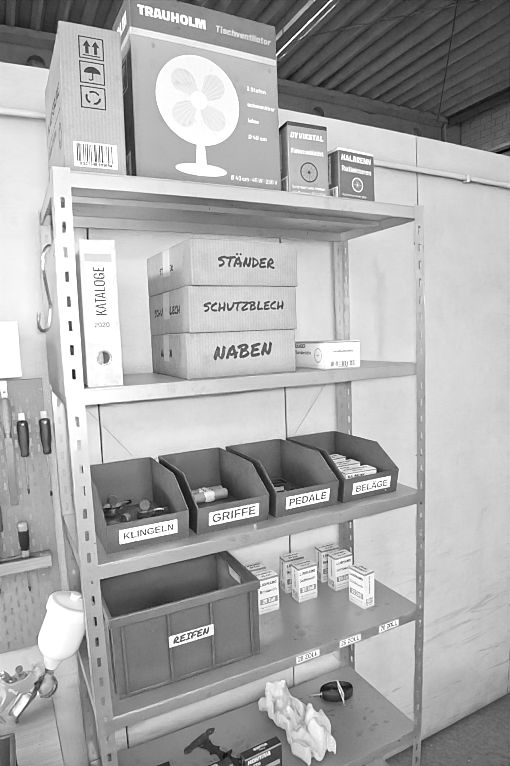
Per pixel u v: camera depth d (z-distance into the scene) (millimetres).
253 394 1707
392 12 6550
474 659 2347
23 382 1368
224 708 1750
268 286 1292
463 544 2239
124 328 1497
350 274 1848
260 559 1768
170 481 1349
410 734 1609
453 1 6362
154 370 1482
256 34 1246
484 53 7466
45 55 6622
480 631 2348
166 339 1342
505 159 2180
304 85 8307
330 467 1509
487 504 2291
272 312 1296
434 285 2039
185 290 1201
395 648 2102
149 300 1467
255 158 1271
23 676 1278
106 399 1093
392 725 1641
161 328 1385
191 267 1183
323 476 1501
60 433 1426
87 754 1515
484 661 2383
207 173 1215
